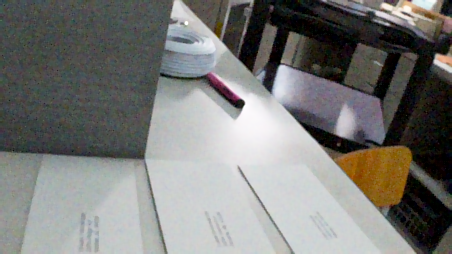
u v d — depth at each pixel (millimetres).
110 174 421
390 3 2357
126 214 371
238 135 586
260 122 647
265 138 599
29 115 397
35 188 366
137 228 358
